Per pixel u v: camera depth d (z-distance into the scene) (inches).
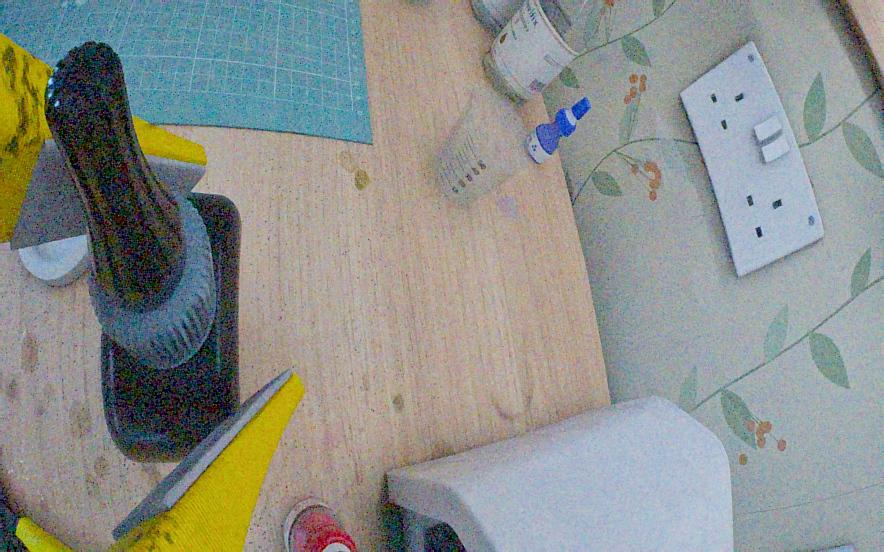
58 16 3.82
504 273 9.58
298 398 2.14
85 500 3.27
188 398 2.06
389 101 8.75
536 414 9.03
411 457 6.78
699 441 6.70
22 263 3.20
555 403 9.56
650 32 11.03
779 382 7.58
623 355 12.83
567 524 4.16
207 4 6.23
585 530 4.10
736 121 8.41
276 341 5.86
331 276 6.76
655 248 11.64
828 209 6.10
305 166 6.97
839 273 5.86
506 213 10.27
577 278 11.71
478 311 8.71
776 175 7.41
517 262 10.02
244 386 5.35
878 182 4.43
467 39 11.65
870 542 3.76
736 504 8.43
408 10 10.22
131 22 5.03
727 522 6.02
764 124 7.48
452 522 4.40
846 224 5.58
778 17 6.62
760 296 8.26
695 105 9.63
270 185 6.43
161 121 5.25
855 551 4.20
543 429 8.41
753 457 8.13
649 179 11.73
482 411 8.05
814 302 6.63
